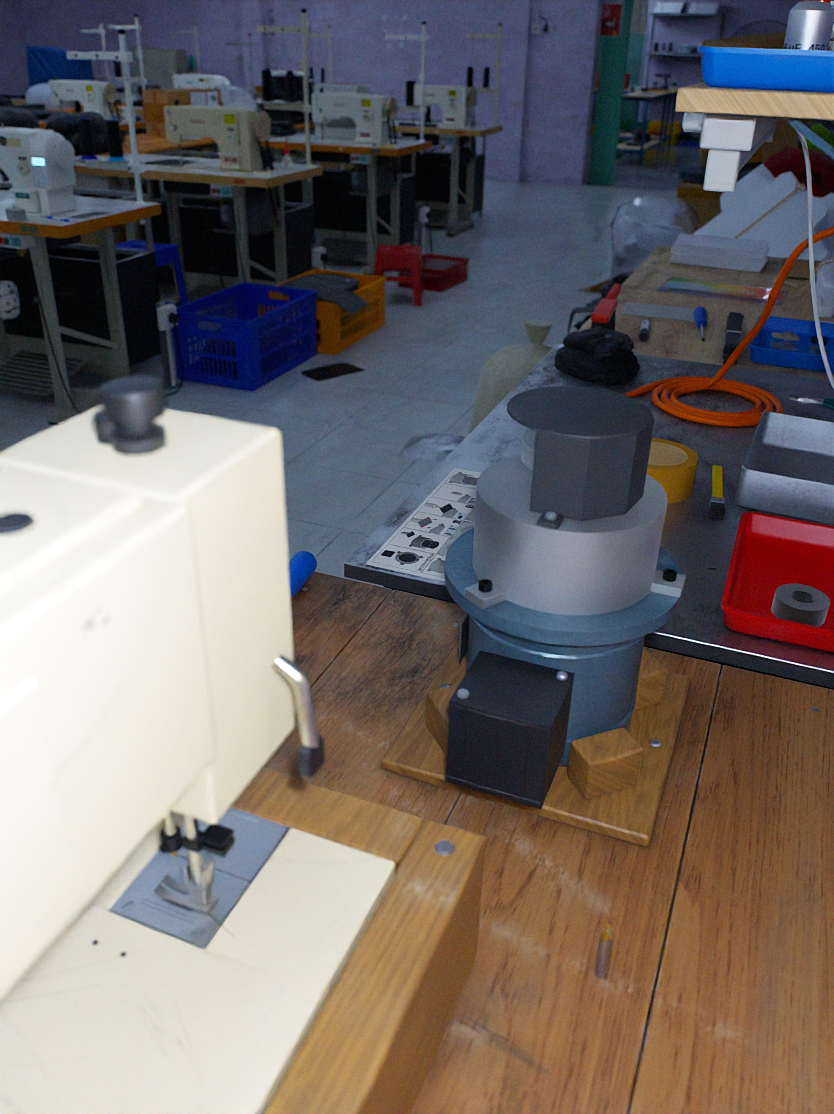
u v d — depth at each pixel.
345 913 0.507
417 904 0.515
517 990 0.592
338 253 6.136
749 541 1.126
